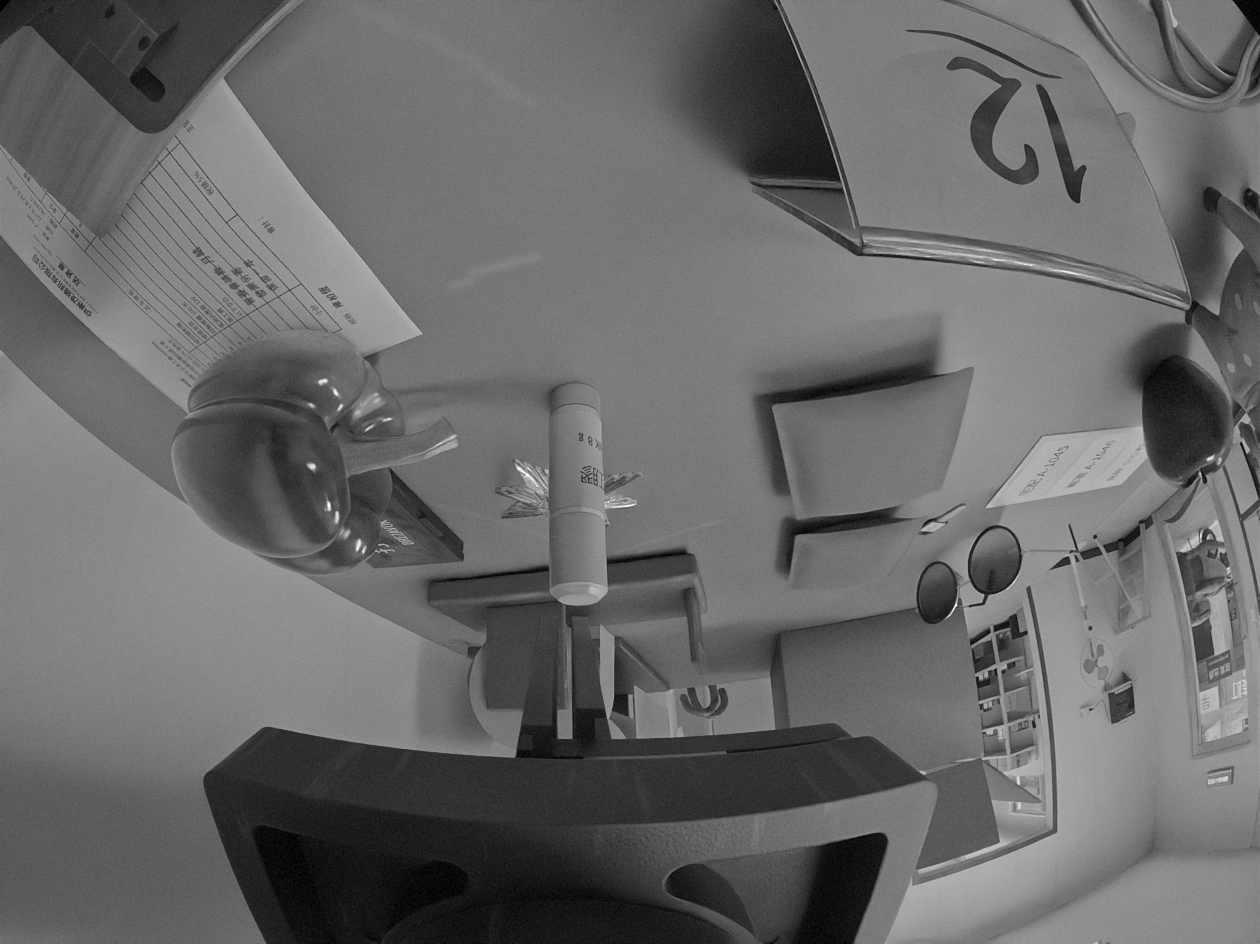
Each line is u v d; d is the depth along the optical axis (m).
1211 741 1.808
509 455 0.273
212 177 0.114
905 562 0.459
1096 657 3.166
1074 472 0.319
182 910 0.212
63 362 0.159
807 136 0.129
